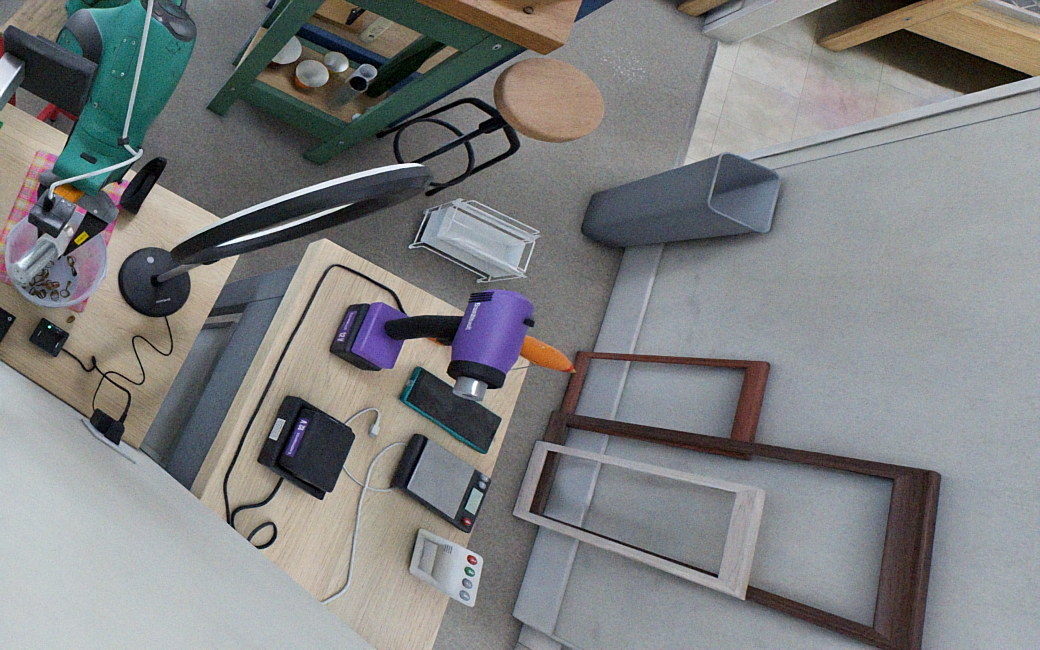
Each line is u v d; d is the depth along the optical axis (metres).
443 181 1.632
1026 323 0.858
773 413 1.070
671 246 1.437
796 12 1.583
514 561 1.319
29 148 0.904
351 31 1.527
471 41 1.044
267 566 0.357
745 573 0.957
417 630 0.559
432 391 0.621
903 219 1.056
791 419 1.042
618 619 1.109
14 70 0.290
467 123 1.689
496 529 1.342
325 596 0.571
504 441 1.403
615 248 1.549
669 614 1.044
